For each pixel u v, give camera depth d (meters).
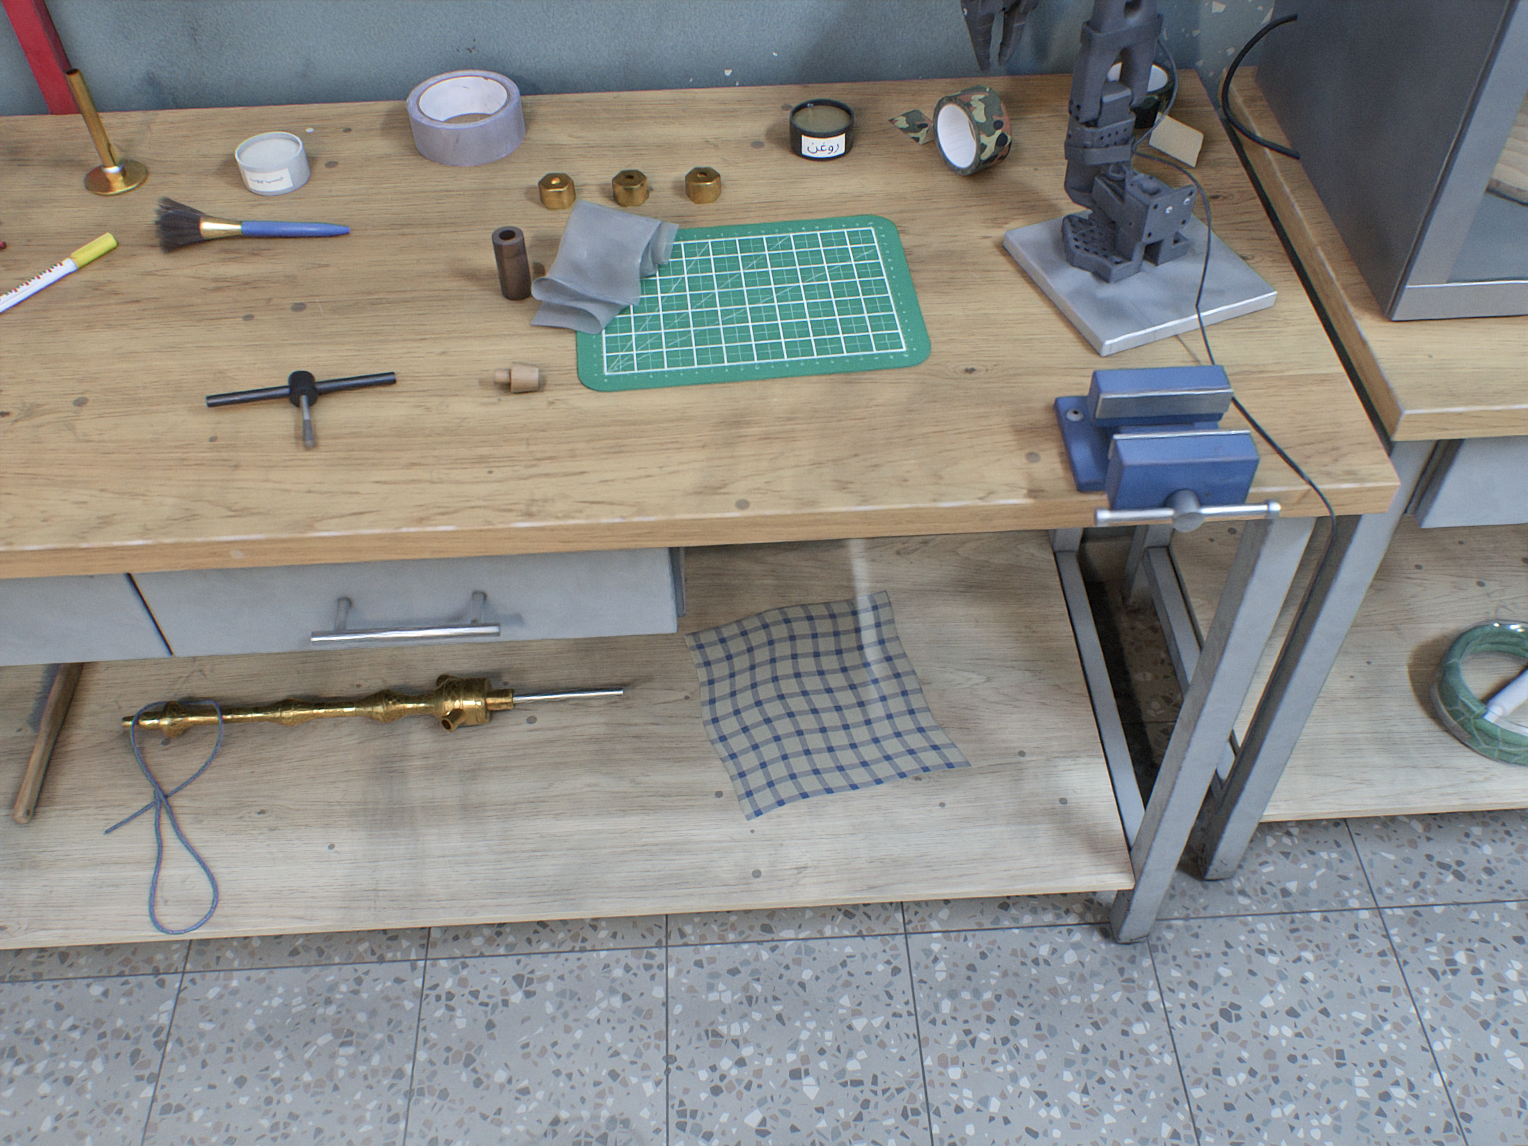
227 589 1.132
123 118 1.461
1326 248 1.279
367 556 1.081
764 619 1.890
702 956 1.739
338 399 1.161
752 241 1.296
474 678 1.765
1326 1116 1.597
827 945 1.747
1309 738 1.750
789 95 1.471
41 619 1.148
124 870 1.651
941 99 1.340
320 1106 1.622
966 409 1.141
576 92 1.503
